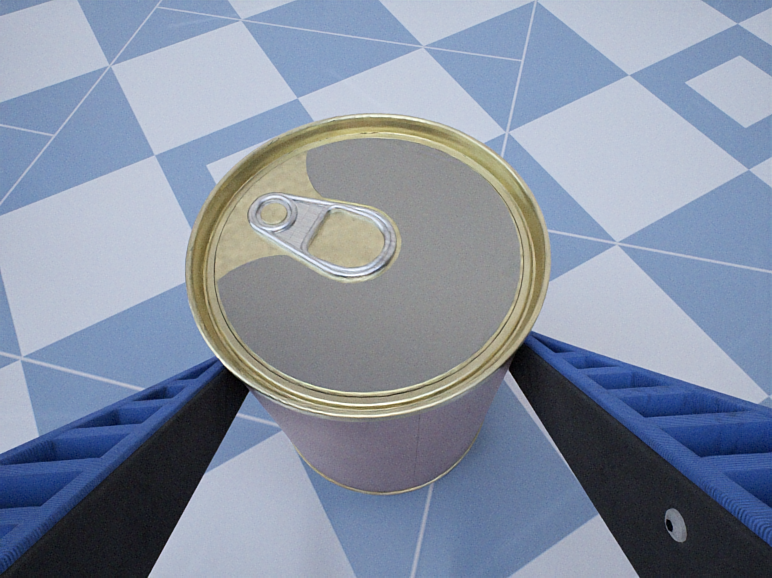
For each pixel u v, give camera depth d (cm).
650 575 5.7
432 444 11.8
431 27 28.6
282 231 11.1
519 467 17.1
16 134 25.3
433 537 16.1
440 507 16.5
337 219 11.2
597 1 29.2
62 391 18.8
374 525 16.3
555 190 22.7
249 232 11.1
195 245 10.7
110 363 19.3
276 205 11.4
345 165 11.9
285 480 17.1
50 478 6.0
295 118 25.4
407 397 9.2
